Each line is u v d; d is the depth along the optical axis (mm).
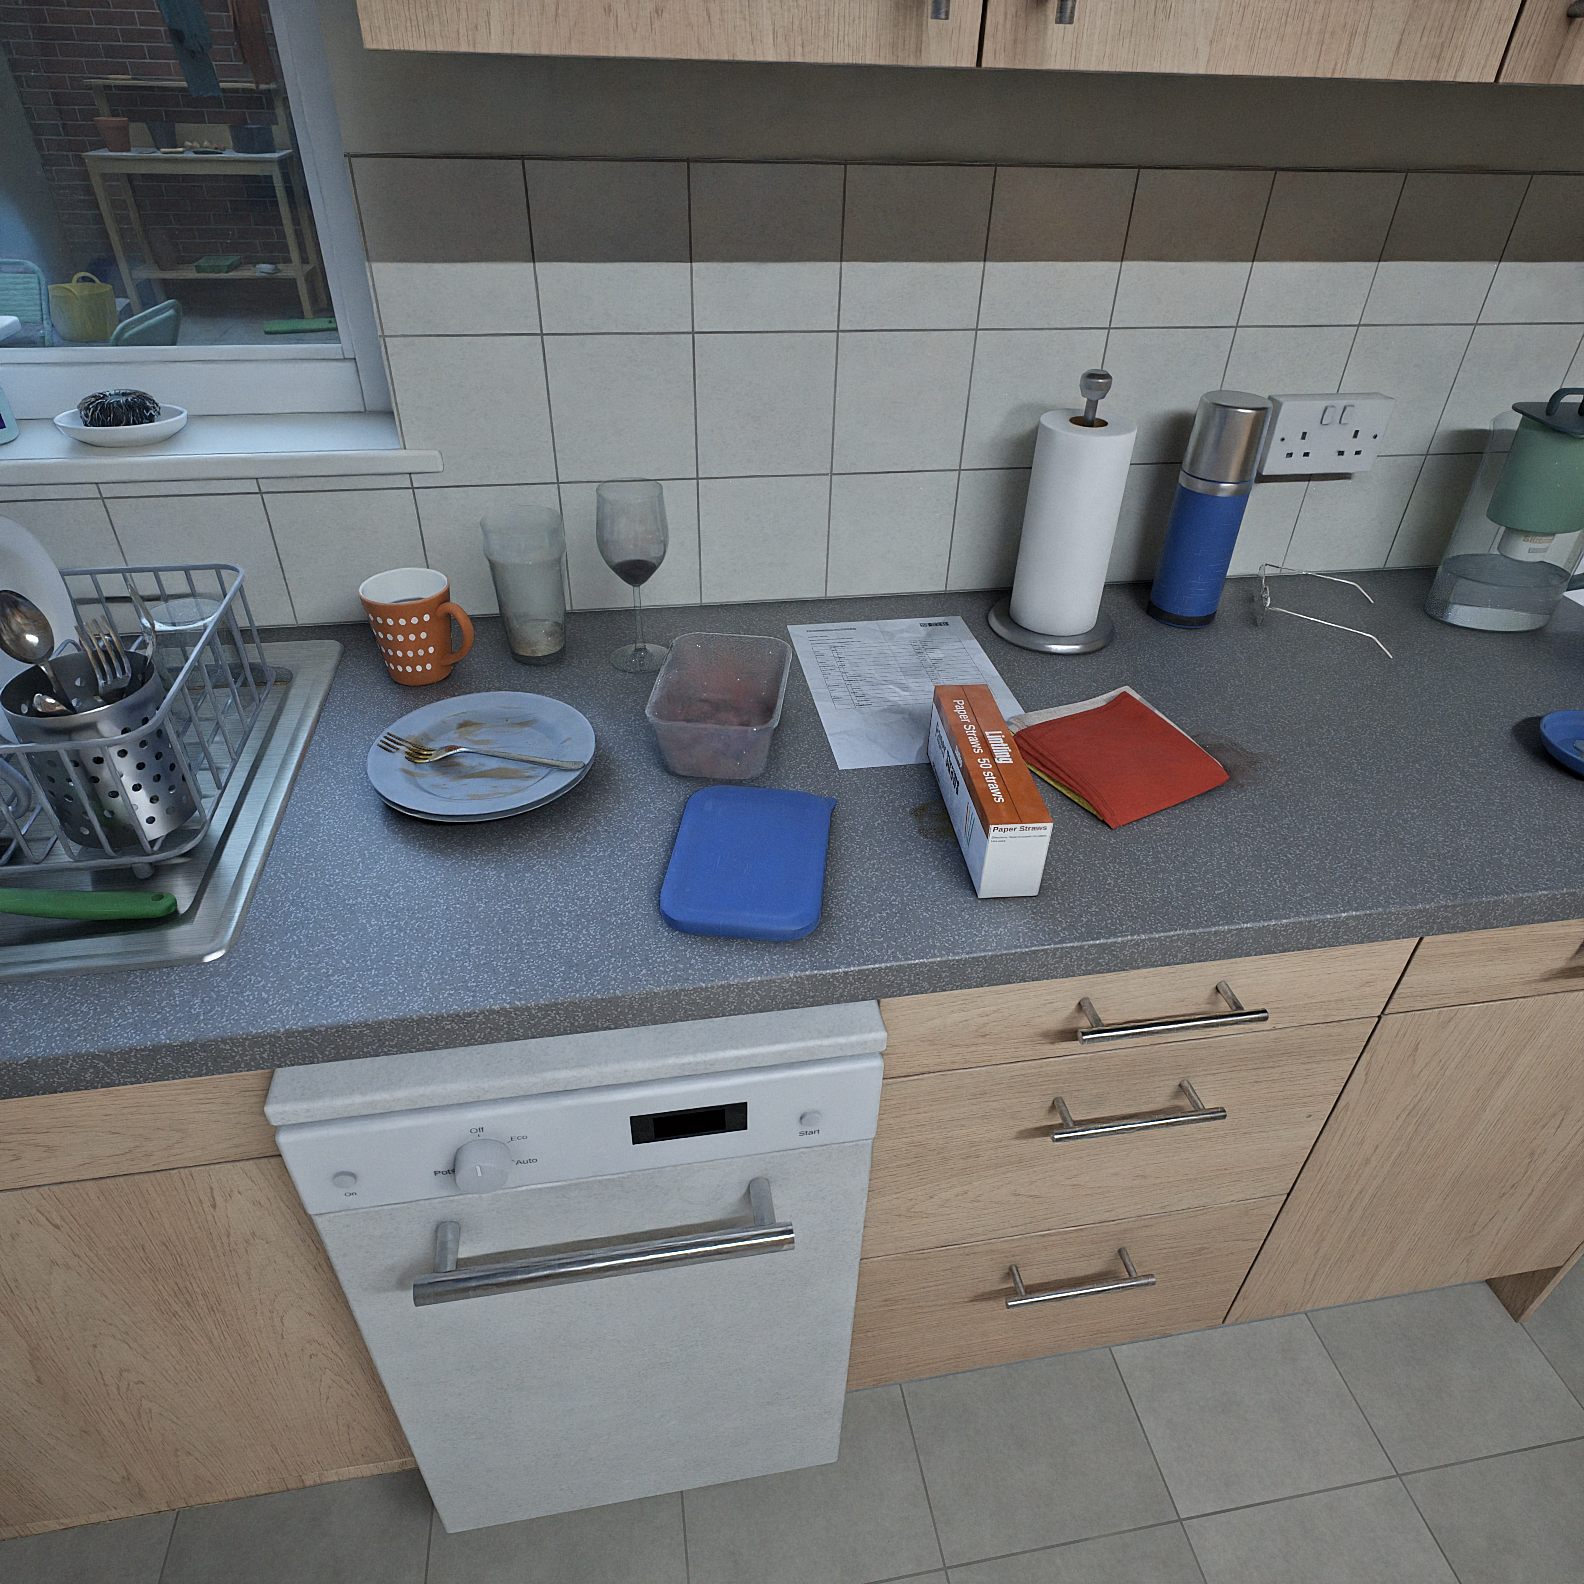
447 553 1159
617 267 1024
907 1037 885
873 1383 1248
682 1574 1221
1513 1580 1239
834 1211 917
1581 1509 1302
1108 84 1012
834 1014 809
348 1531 1247
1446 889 858
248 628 1169
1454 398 1265
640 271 1030
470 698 1010
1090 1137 943
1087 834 905
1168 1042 958
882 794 945
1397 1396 1406
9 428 1065
